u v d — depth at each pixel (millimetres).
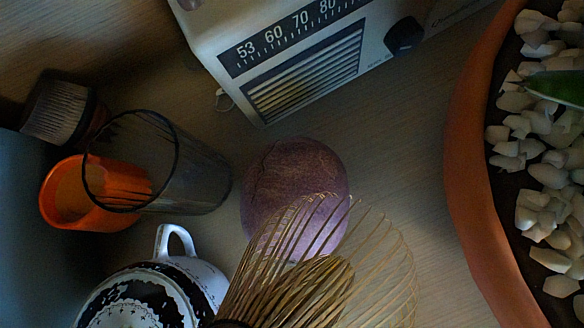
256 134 263
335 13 163
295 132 258
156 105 290
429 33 249
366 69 251
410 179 231
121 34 260
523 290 92
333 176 175
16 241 197
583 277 90
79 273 229
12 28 220
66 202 221
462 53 252
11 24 218
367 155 242
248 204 174
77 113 242
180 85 292
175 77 295
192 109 282
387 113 249
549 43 111
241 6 140
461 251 212
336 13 164
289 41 165
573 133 101
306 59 187
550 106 102
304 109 262
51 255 215
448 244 214
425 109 244
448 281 208
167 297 156
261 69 177
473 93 112
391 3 182
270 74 184
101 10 234
